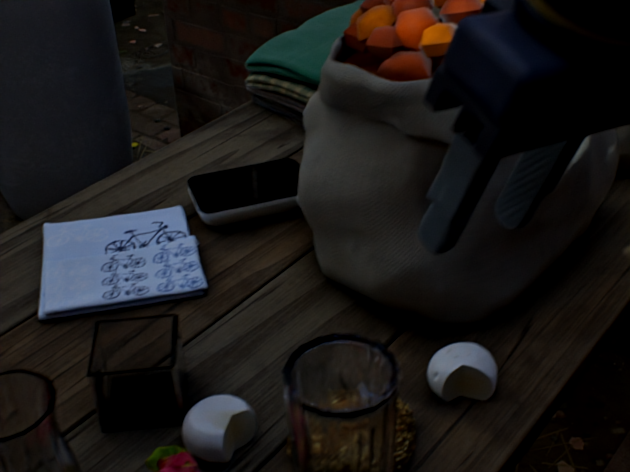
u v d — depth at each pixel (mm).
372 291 907
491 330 924
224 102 2910
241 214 1086
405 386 859
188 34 2861
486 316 916
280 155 1263
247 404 797
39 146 2722
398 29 820
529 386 853
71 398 860
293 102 1320
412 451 781
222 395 801
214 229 1106
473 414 824
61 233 1089
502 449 787
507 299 914
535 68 351
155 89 3854
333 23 1425
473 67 369
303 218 1120
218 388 865
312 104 932
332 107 886
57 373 891
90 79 2695
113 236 1084
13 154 2748
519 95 354
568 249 1043
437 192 433
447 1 829
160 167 1245
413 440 787
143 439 811
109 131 2830
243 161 1251
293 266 1033
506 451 785
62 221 1133
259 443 802
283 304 973
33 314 976
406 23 819
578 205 939
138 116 3642
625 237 1060
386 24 844
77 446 807
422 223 454
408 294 880
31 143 2715
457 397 844
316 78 1265
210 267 1037
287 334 930
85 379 882
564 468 2009
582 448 2057
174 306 977
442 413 827
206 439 756
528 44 363
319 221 933
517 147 383
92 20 2634
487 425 812
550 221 915
